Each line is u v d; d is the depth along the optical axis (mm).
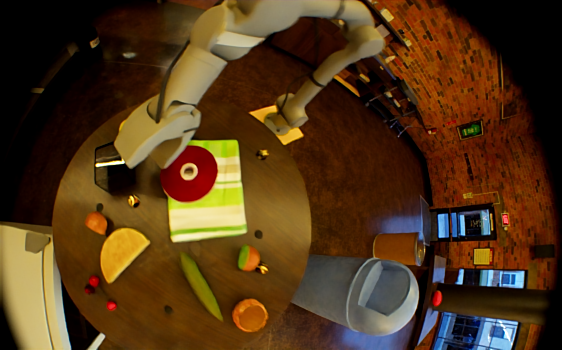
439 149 3340
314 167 1755
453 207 3294
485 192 2302
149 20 748
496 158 1893
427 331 913
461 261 2859
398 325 661
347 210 1953
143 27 741
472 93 1276
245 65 1423
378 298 783
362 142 2271
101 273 247
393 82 2061
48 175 535
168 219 339
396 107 2319
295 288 480
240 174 422
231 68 1343
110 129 251
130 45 732
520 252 1382
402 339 3001
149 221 317
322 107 1923
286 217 477
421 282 1115
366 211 2144
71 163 200
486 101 1200
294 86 1732
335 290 943
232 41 123
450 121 2229
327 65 271
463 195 2933
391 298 722
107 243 243
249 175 433
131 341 261
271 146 466
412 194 3186
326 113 1944
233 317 389
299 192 501
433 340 2936
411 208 3071
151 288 309
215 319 373
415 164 3640
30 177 425
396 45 1279
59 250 186
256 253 381
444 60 1081
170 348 309
